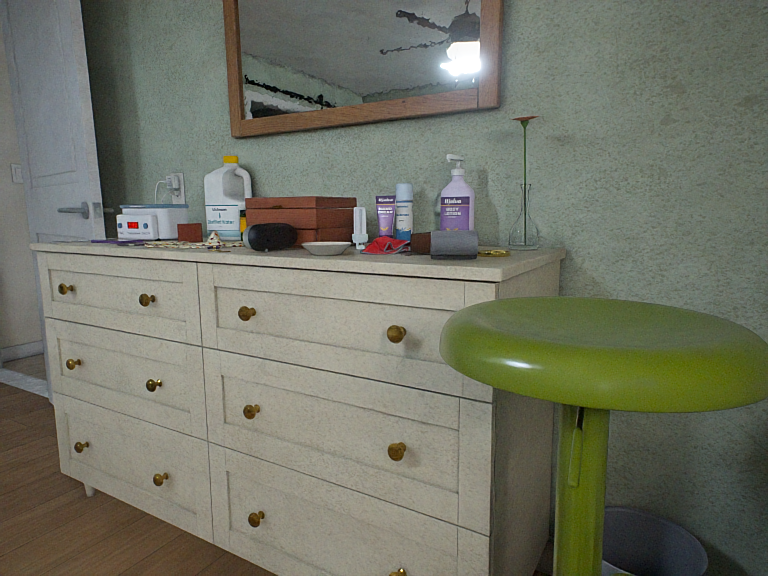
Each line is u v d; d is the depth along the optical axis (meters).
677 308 0.651
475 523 0.902
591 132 1.146
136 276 1.330
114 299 1.410
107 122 2.075
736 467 1.092
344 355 1.006
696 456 1.128
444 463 0.928
